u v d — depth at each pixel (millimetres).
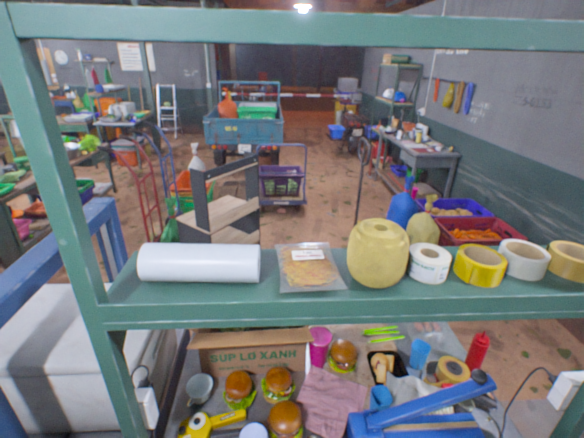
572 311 640
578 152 2465
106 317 579
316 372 1218
